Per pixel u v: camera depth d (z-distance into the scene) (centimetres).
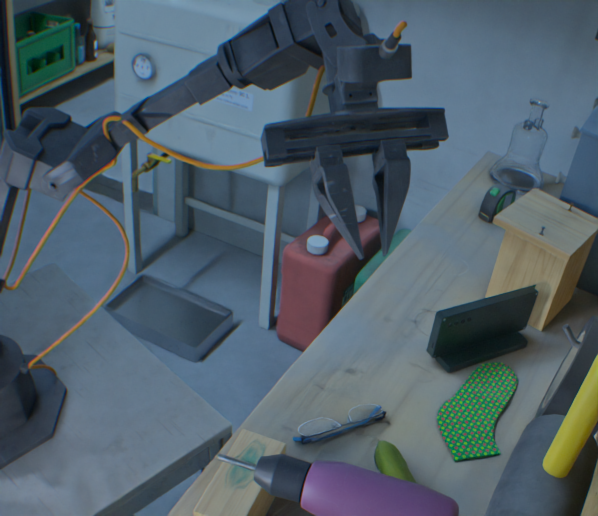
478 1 177.5
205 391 210.6
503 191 139.3
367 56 47.5
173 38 173.0
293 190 236.6
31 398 89.2
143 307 223.1
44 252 236.6
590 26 172.6
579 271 124.6
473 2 178.1
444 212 141.7
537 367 115.9
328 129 58.1
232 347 225.1
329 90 57.6
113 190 269.4
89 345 100.6
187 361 216.9
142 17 171.1
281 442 85.3
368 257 225.9
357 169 223.7
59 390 92.7
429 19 184.9
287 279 213.8
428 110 57.9
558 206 120.0
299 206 240.0
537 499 45.3
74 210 256.3
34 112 62.6
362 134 57.1
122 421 93.0
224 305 237.4
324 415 99.4
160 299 227.2
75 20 331.9
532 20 176.4
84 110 311.3
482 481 97.8
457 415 104.2
